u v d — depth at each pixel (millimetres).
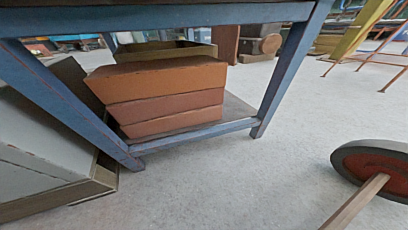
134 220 265
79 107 184
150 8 127
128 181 335
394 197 251
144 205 287
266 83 832
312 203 275
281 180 318
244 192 300
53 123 209
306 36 201
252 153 389
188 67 230
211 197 294
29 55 137
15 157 154
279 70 255
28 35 116
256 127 394
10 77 131
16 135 152
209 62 249
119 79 212
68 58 345
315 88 737
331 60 1179
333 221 190
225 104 435
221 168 353
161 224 258
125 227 257
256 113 383
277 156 376
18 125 159
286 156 374
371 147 244
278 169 342
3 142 138
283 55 237
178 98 271
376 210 260
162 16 134
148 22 134
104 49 2921
